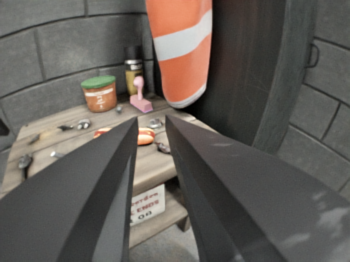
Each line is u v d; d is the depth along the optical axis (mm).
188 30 263
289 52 266
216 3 295
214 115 451
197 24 263
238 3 253
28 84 385
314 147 519
